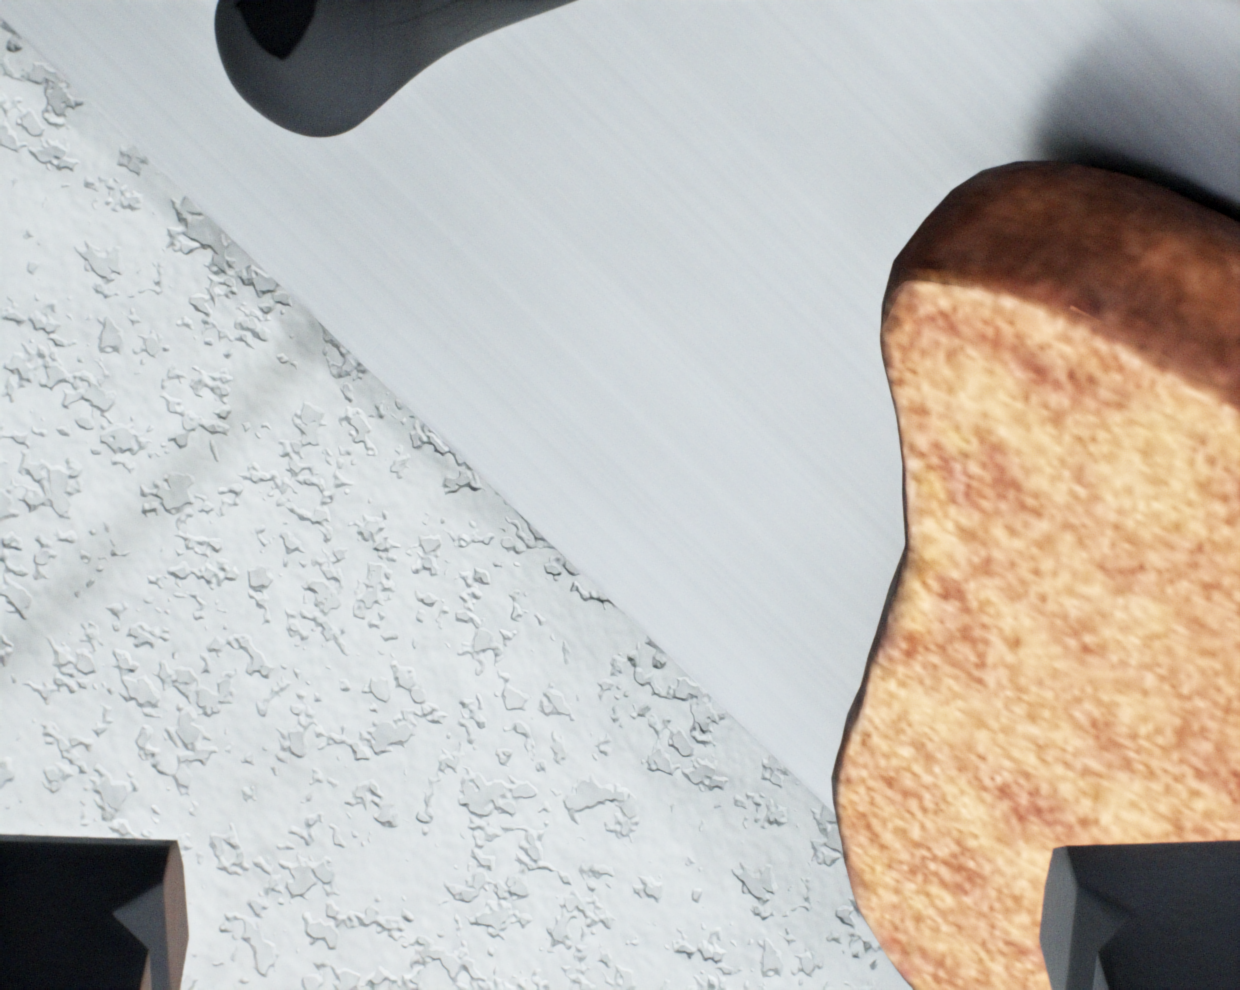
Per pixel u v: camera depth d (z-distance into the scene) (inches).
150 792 14.64
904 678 12.51
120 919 4.28
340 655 15.39
